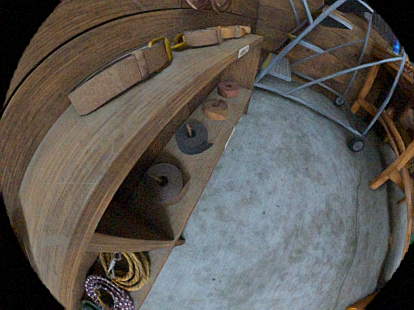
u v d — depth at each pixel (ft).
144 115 0.314
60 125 0.310
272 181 1.886
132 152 0.293
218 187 1.824
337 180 1.875
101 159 0.238
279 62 2.710
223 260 1.288
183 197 1.177
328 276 0.930
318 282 0.919
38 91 0.168
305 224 1.500
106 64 0.401
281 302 0.849
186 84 0.402
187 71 0.462
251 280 1.119
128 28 0.467
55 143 0.258
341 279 0.795
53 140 0.265
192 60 0.542
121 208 0.874
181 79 0.422
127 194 1.093
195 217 1.586
